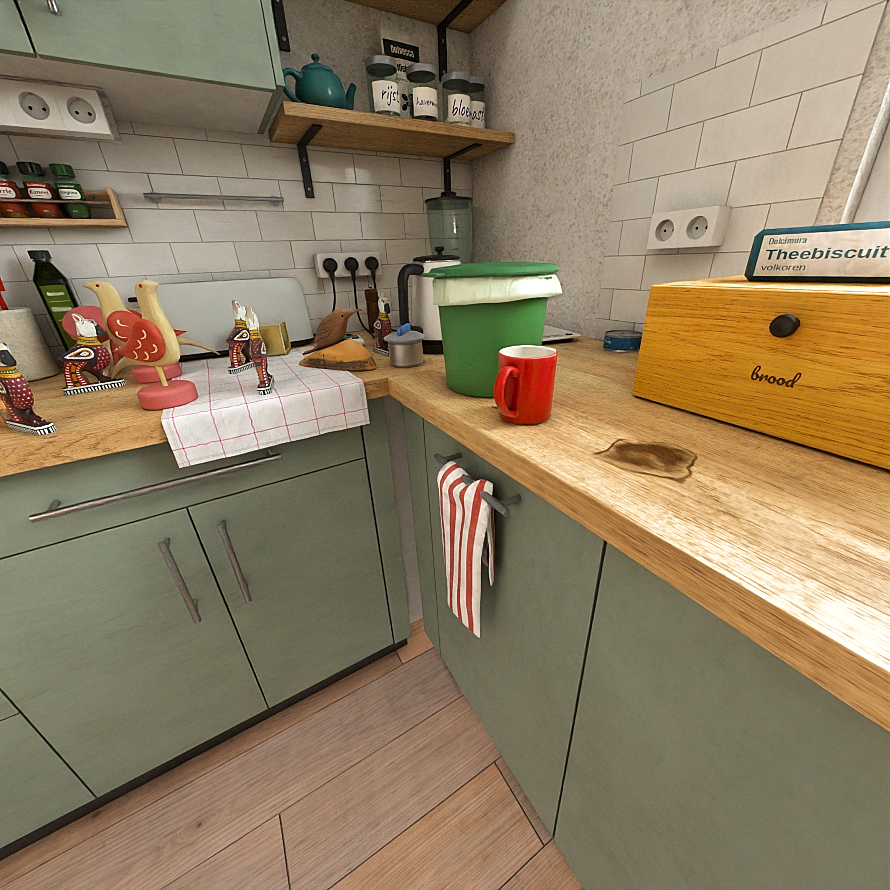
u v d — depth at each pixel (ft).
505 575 2.111
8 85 2.190
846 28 1.797
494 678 2.614
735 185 2.303
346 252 3.989
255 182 3.410
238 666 2.936
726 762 1.185
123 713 2.605
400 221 4.150
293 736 3.350
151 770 3.062
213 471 2.219
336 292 4.078
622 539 1.150
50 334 3.096
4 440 1.832
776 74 2.035
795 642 0.810
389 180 3.952
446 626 3.231
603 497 1.218
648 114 2.615
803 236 1.559
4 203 2.634
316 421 2.398
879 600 0.830
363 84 3.578
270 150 3.384
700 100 2.346
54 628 2.212
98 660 2.399
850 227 1.456
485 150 3.919
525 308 1.904
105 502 1.998
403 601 3.605
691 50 2.349
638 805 1.612
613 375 2.414
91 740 2.559
